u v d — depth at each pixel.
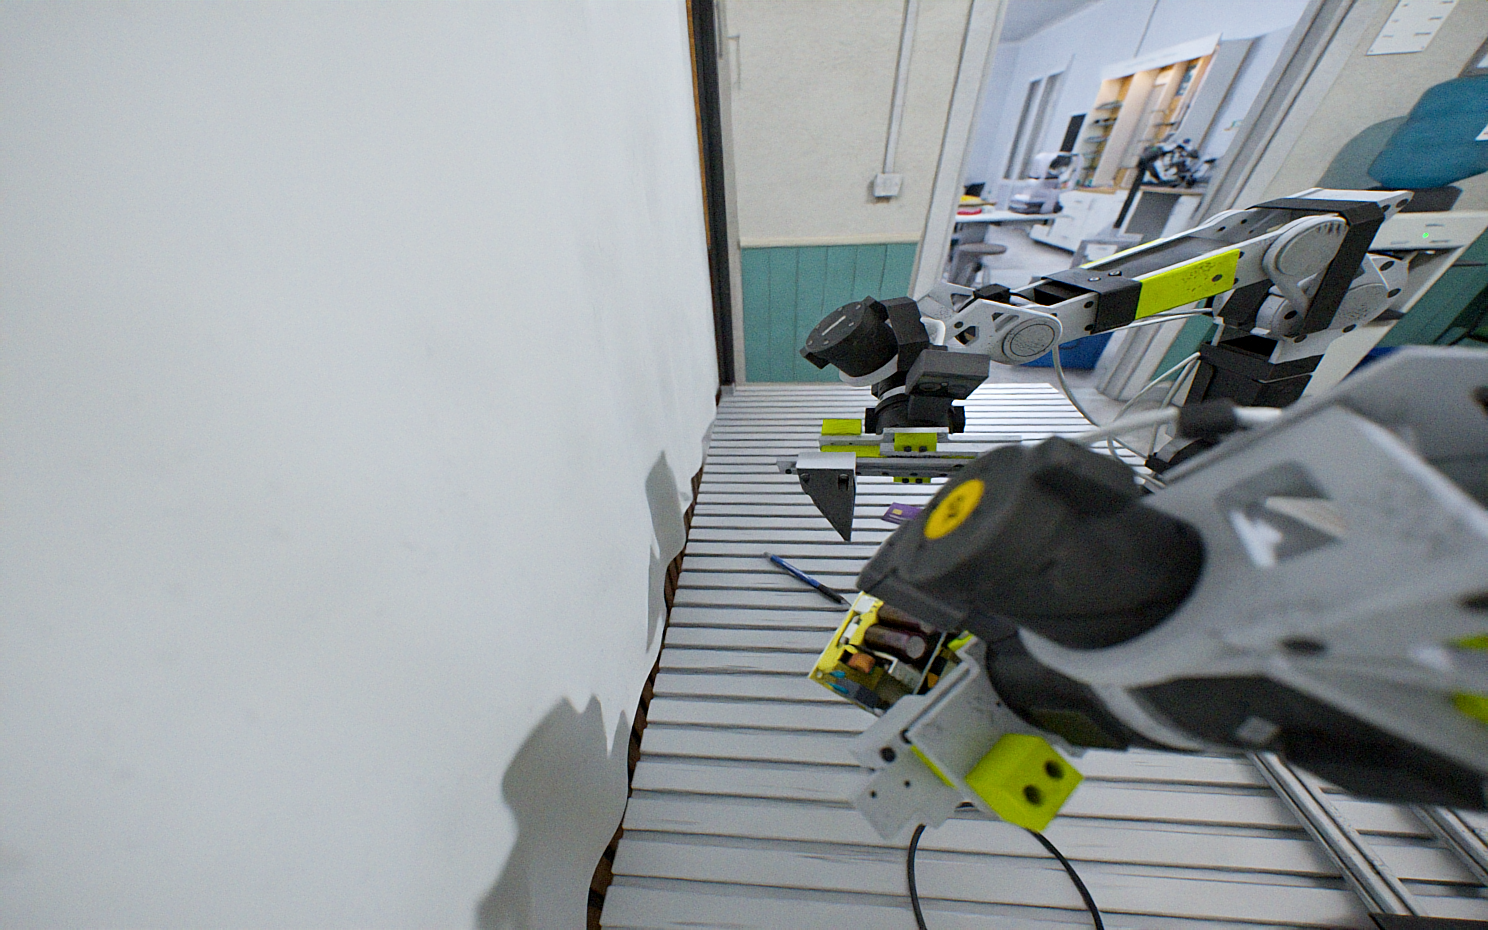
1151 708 0.157
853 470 0.373
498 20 0.222
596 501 0.351
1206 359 0.480
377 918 0.160
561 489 0.304
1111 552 0.121
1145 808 0.393
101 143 0.091
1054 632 0.134
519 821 0.261
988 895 0.351
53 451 0.090
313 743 0.144
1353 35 1.500
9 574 0.087
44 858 0.087
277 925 0.128
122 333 0.095
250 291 0.117
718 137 0.811
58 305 0.087
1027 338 0.380
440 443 0.193
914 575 0.142
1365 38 1.514
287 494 0.127
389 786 0.173
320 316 0.138
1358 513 0.099
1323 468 0.113
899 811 0.196
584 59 0.329
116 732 0.100
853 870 0.367
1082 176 6.193
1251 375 0.445
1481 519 0.086
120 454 0.098
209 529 0.113
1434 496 0.090
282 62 0.131
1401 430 2.091
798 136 1.809
